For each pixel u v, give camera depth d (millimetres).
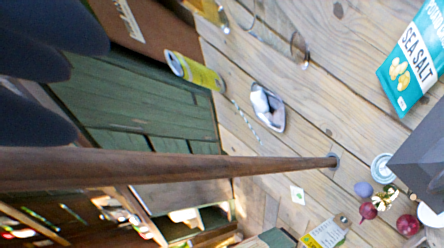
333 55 375
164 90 1335
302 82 438
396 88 320
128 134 1347
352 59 360
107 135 1292
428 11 258
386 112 372
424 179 183
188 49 1392
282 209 2034
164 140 1497
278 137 570
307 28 379
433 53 269
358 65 359
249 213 2528
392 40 317
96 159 146
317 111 453
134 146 1404
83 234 1957
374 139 411
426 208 358
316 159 405
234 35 476
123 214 1842
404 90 313
